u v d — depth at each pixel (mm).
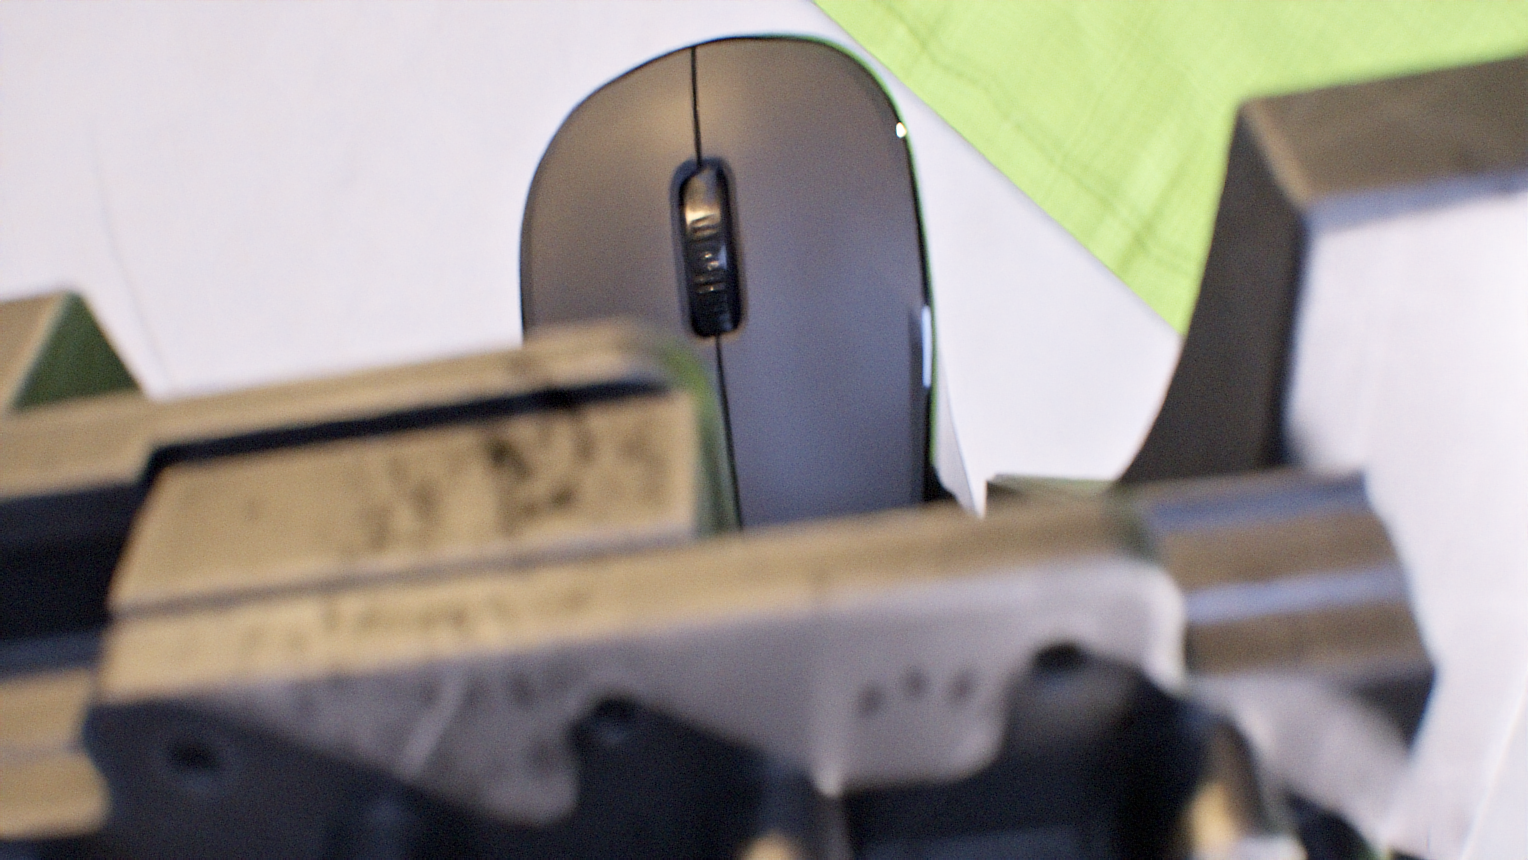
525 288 172
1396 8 239
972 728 58
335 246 264
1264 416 73
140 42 267
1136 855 61
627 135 170
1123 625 54
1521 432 73
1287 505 63
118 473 65
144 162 268
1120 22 244
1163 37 244
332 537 62
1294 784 61
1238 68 242
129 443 66
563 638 55
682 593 55
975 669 56
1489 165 65
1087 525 54
